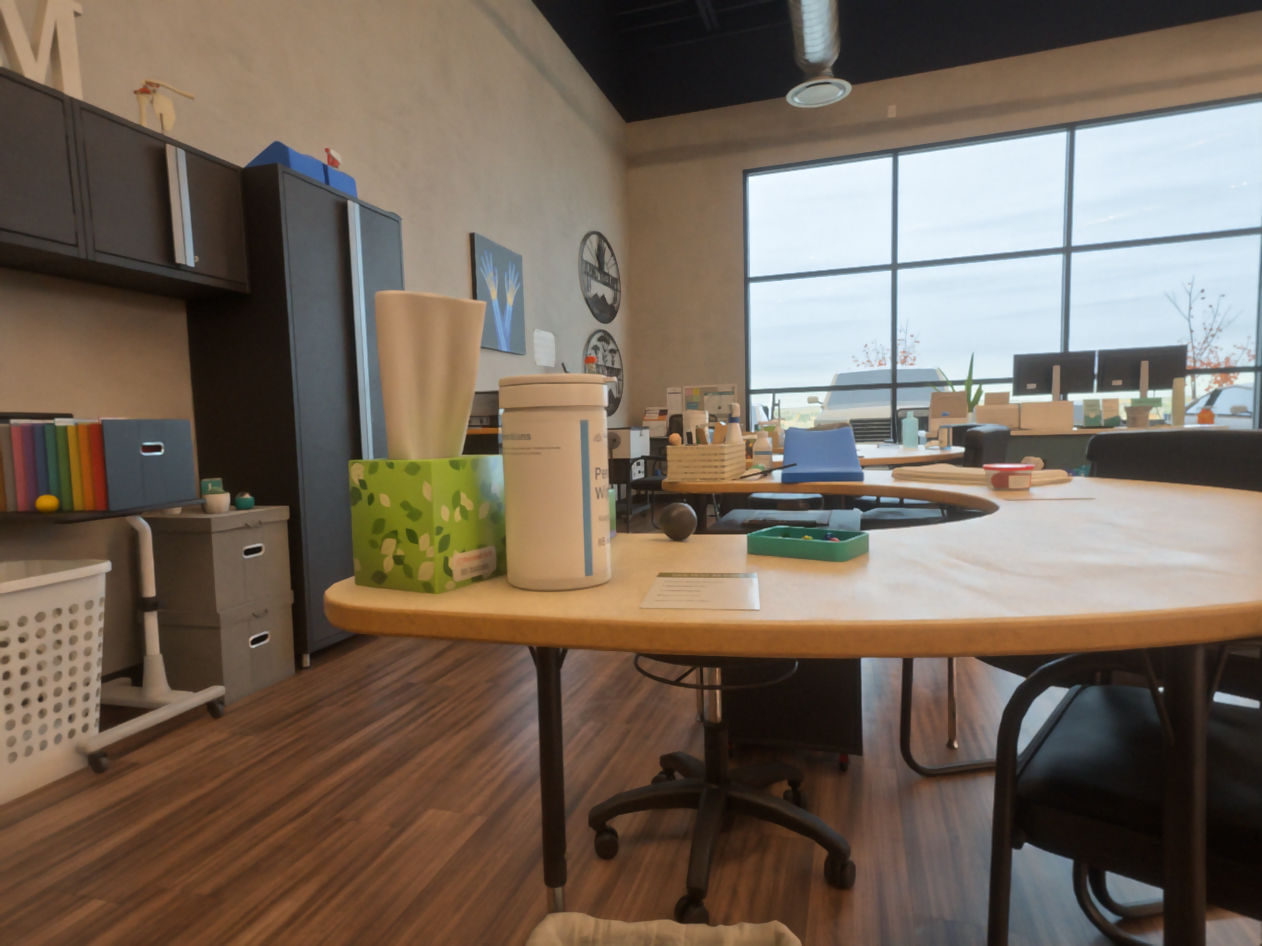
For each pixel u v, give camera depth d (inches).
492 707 95.52
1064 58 278.14
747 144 314.28
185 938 54.19
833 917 53.96
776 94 309.32
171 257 97.01
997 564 30.76
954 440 162.27
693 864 53.52
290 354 108.41
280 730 90.60
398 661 115.84
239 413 112.00
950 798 70.14
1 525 89.99
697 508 87.11
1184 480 66.46
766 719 75.84
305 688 105.09
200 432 114.51
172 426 90.67
